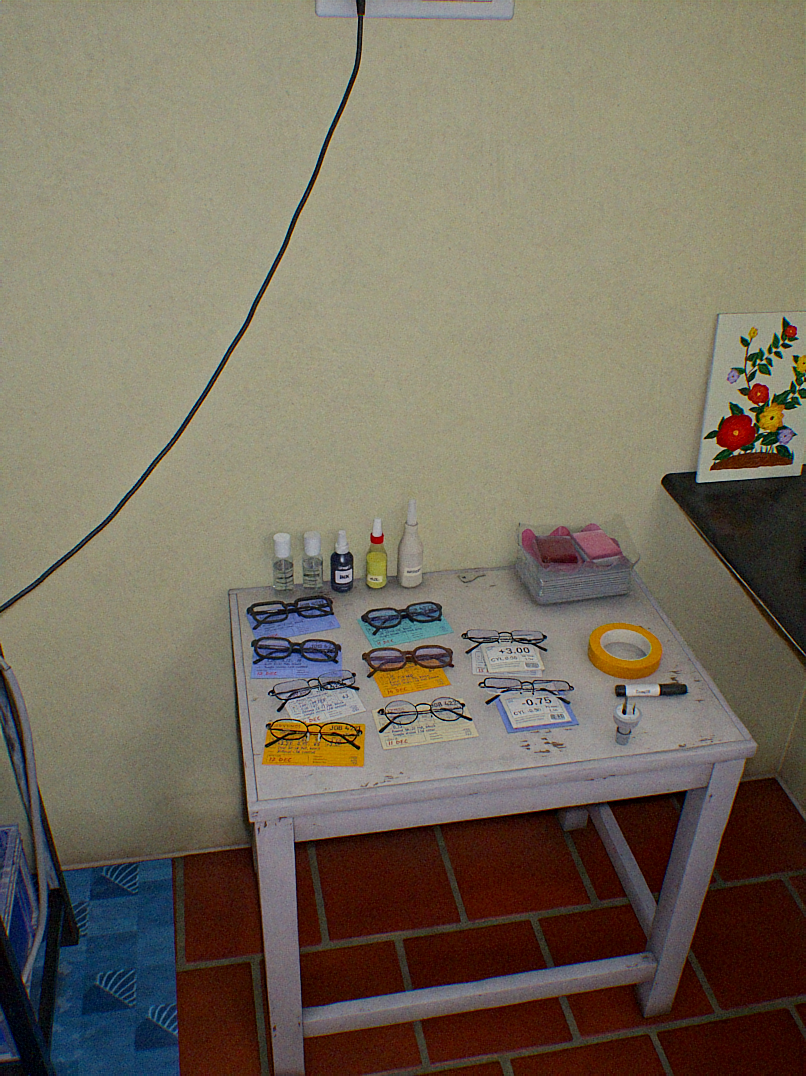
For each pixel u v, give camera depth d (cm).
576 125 140.9
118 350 145.3
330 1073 163.5
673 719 143.3
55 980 162.3
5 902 150.2
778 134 147.0
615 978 165.0
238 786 195.2
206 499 160.9
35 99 126.0
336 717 141.7
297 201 139.1
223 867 199.2
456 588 170.2
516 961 182.7
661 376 165.1
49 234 135.0
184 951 182.7
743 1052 168.1
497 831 209.2
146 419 151.8
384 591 168.8
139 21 123.6
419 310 151.0
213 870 198.5
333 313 148.7
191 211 137.1
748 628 199.3
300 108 132.8
